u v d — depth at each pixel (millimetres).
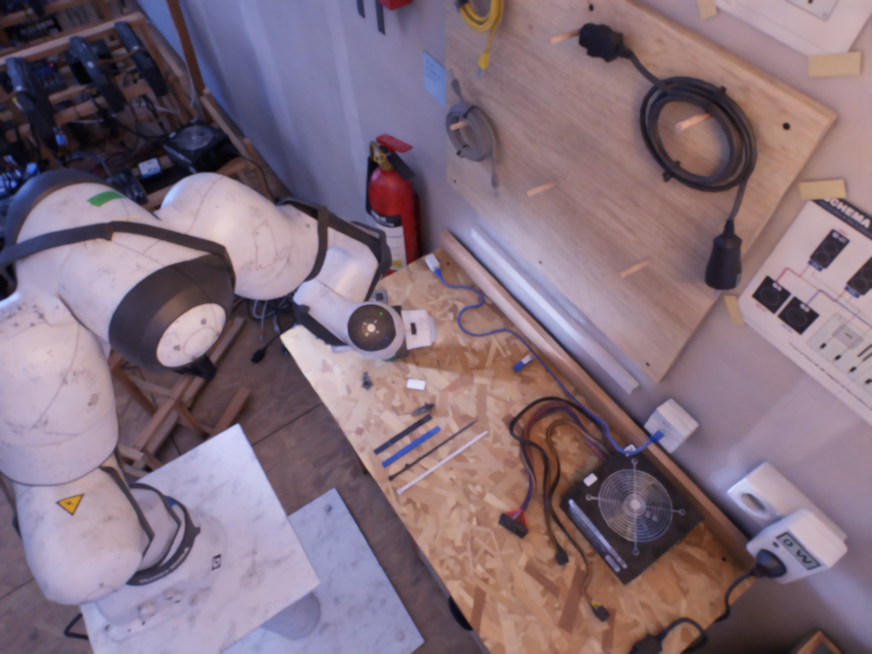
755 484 794
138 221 495
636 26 611
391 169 1259
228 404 2023
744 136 554
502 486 1035
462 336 1211
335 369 1174
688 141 630
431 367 1172
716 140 600
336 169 1822
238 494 1008
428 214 1383
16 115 1775
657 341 858
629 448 979
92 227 466
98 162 2732
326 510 1792
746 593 1044
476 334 1207
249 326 2202
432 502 1023
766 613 1021
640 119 645
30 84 1587
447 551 977
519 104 846
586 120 746
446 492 1032
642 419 1038
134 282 459
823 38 480
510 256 1143
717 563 957
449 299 1264
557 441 1080
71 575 587
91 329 487
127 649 881
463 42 884
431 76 1042
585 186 815
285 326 2198
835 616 862
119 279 458
